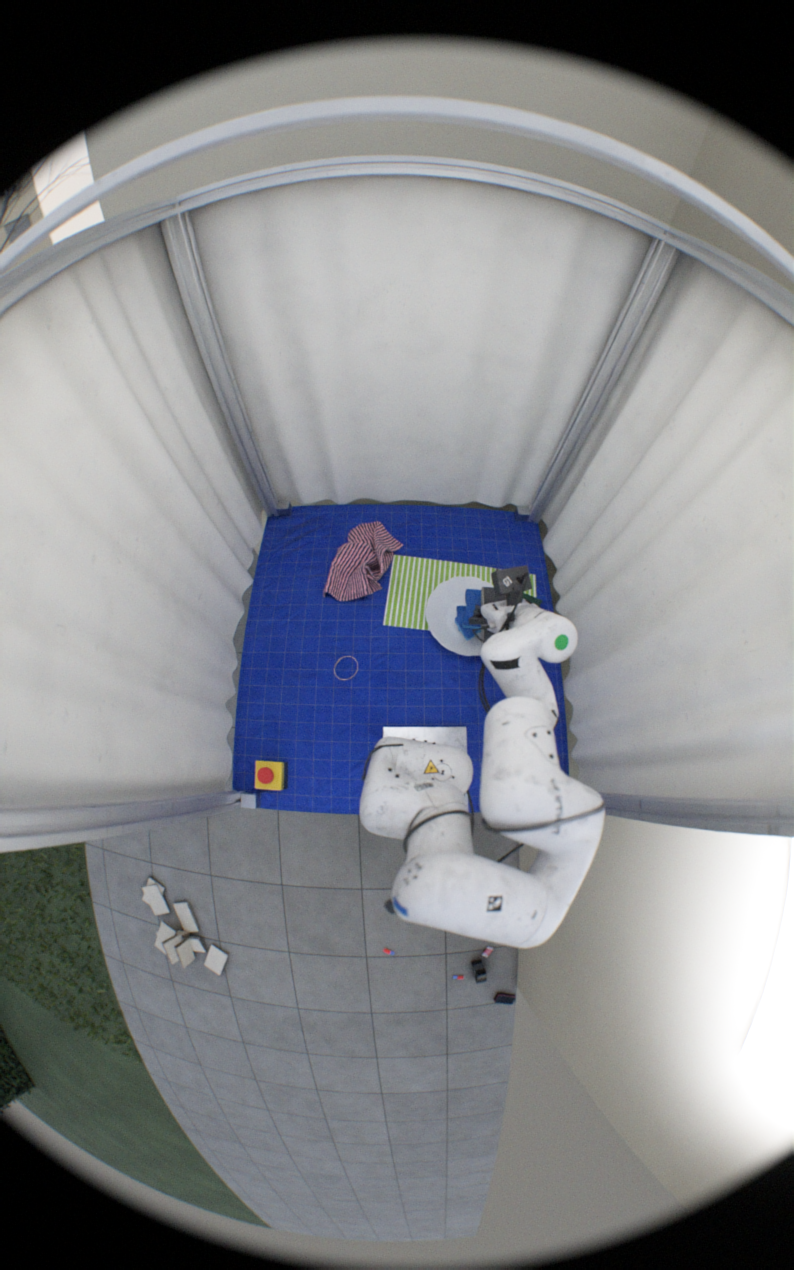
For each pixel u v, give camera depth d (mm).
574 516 886
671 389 437
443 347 577
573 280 387
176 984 1189
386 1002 1308
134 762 456
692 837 552
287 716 887
